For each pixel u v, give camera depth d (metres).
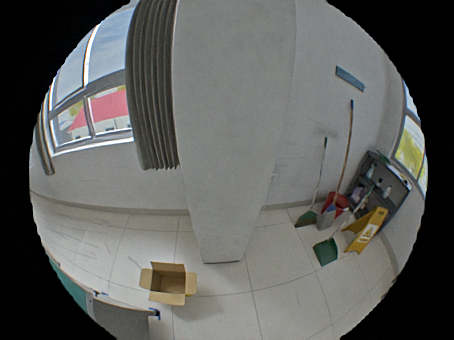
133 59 0.448
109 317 0.170
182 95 0.276
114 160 0.876
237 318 0.597
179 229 1.202
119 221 1.149
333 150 1.087
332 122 0.910
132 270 0.781
